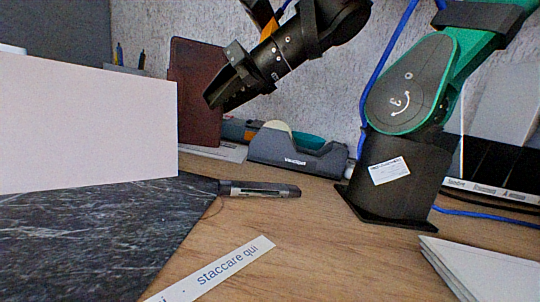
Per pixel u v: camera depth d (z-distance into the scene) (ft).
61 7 1.375
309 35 0.895
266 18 0.962
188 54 1.075
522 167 1.322
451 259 0.540
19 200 0.519
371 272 0.519
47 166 0.567
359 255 0.571
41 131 0.553
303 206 0.771
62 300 0.331
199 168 0.914
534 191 1.375
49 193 0.563
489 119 1.414
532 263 0.599
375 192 0.769
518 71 1.273
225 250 0.498
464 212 0.960
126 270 0.395
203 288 0.394
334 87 1.674
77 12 1.469
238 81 0.974
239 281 0.426
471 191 1.285
